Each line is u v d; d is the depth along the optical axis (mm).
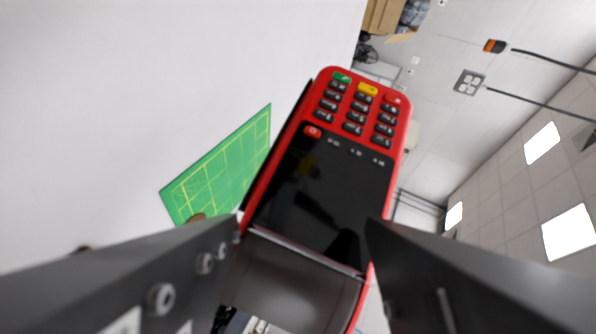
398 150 153
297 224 124
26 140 186
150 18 231
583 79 3599
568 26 3514
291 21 469
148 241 62
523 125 4589
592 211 2597
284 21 447
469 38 4126
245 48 378
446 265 51
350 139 150
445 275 52
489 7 3766
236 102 416
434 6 4065
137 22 223
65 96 197
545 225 3122
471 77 1215
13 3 153
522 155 4212
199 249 72
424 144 5819
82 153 227
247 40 374
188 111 325
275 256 117
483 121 4877
